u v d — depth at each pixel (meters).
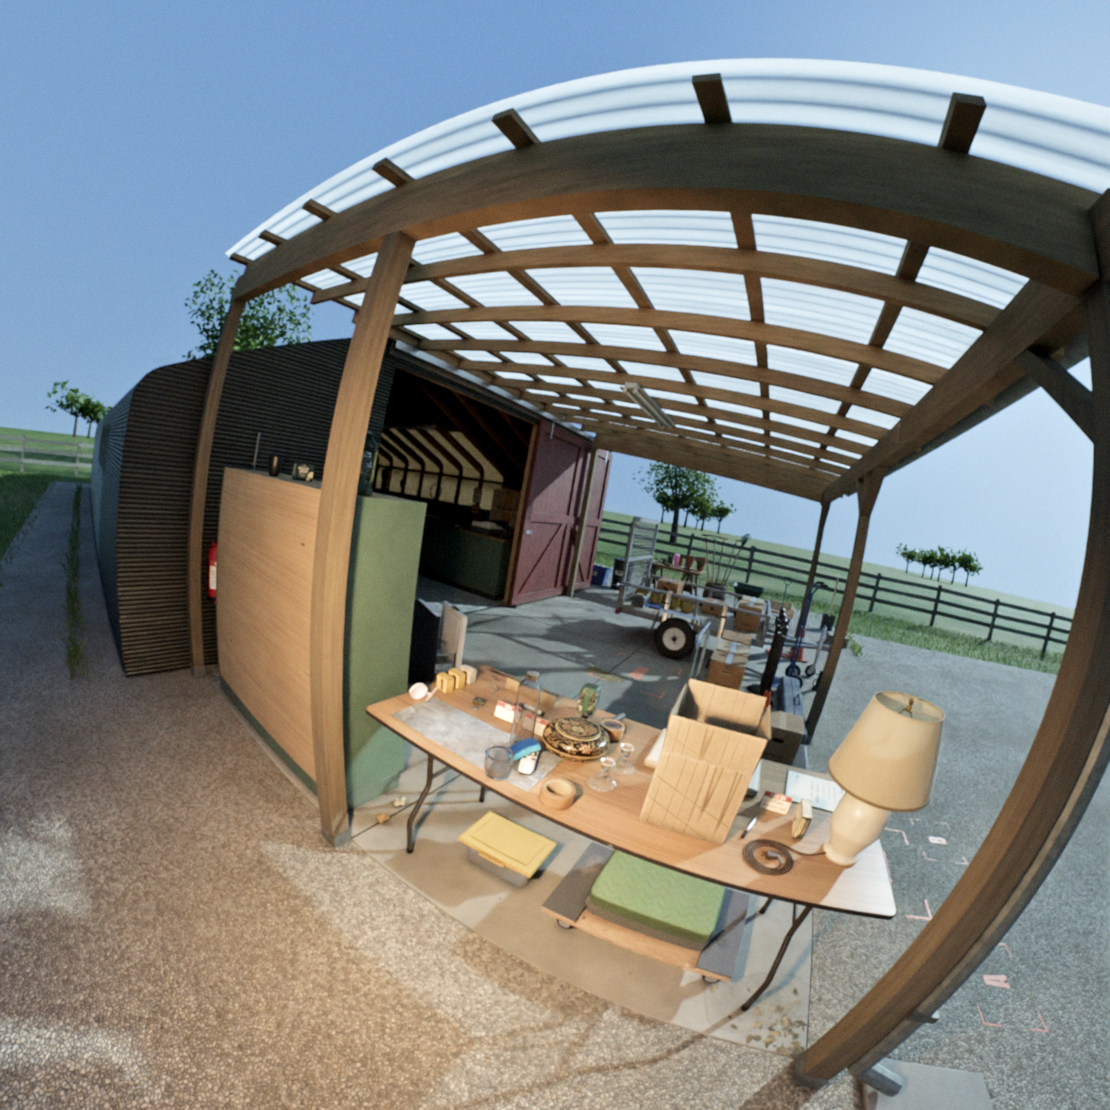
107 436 3.055
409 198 1.166
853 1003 0.719
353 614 1.570
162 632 2.064
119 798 1.000
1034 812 0.387
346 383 1.240
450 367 4.085
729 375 2.435
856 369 1.902
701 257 1.332
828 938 1.068
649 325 2.054
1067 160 0.293
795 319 1.707
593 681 3.909
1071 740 0.371
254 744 1.828
